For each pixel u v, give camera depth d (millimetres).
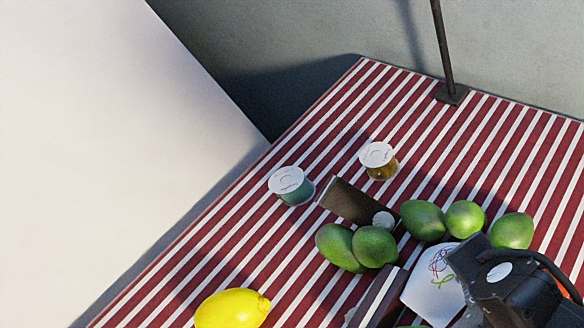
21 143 445
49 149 468
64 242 514
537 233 595
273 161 682
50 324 532
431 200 631
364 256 489
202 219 621
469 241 302
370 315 478
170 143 592
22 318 502
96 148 510
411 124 723
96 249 551
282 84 1133
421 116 733
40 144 460
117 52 495
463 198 632
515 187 642
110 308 546
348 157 683
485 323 334
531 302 221
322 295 550
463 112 737
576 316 231
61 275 524
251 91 1254
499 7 629
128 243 587
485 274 266
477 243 304
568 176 652
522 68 717
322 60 951
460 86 758
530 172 658
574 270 562
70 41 452
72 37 452
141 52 518
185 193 641
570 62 663
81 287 551
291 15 855
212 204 636
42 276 506
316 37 885
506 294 228
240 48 1058
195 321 469
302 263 576
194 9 987
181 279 567
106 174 531
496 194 635
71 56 457
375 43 822
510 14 631
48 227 494
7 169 442
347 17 789
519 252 254
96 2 461
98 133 507
